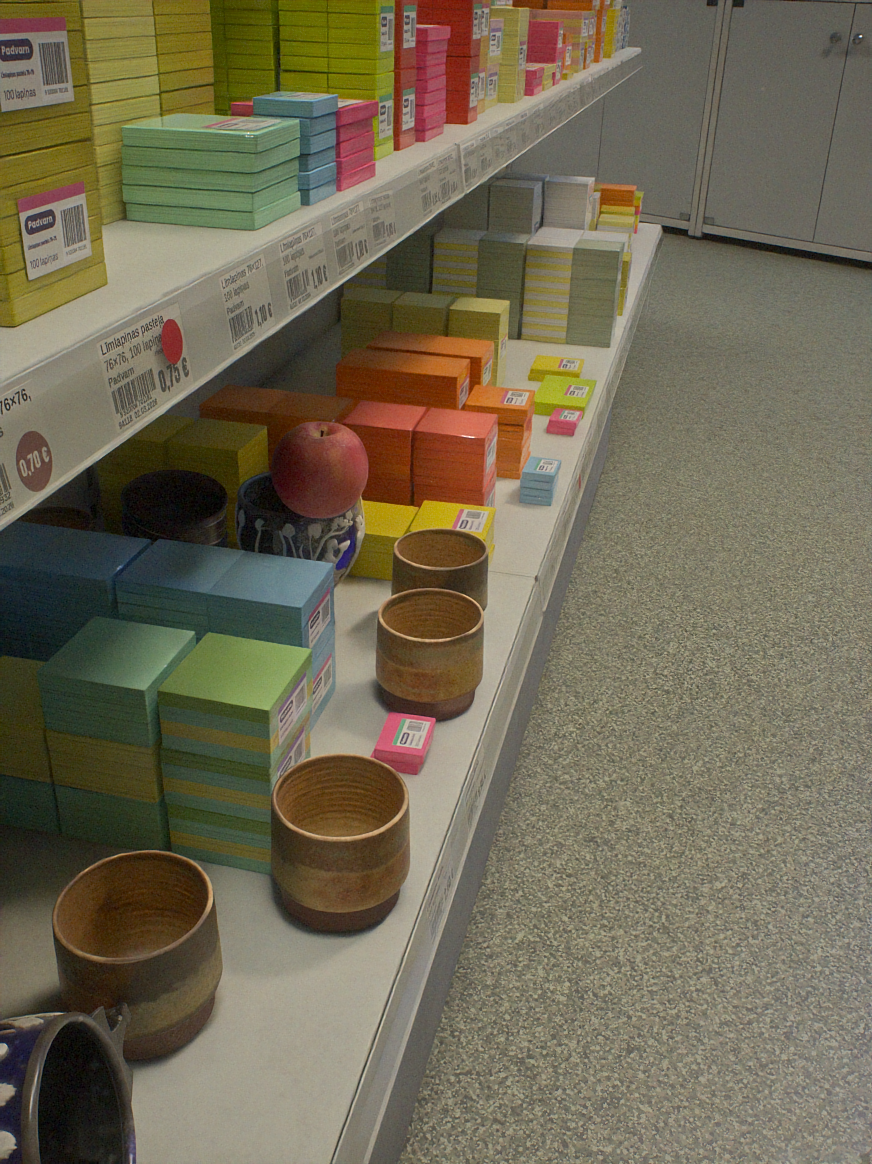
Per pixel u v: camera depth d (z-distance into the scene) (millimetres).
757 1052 945
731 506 1950
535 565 1175
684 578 1705
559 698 1406
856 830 1201
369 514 1155
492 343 1470
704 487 2022
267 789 722
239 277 552
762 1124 885
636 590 1666
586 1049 942
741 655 1511
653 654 1507
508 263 1873
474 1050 938
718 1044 951
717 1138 872
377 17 821
